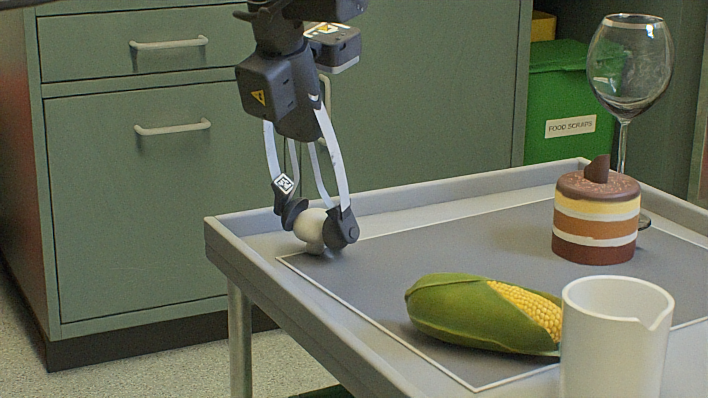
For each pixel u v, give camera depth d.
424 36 2.342
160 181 2.189
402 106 2.370
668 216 1.308
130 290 2.231
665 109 2.718
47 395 2.181
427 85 2.381
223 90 2.189
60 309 2.182
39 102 2.044
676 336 1.027
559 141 2.711
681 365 0.975
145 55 2.102
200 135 2.196
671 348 1.004
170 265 2.252
